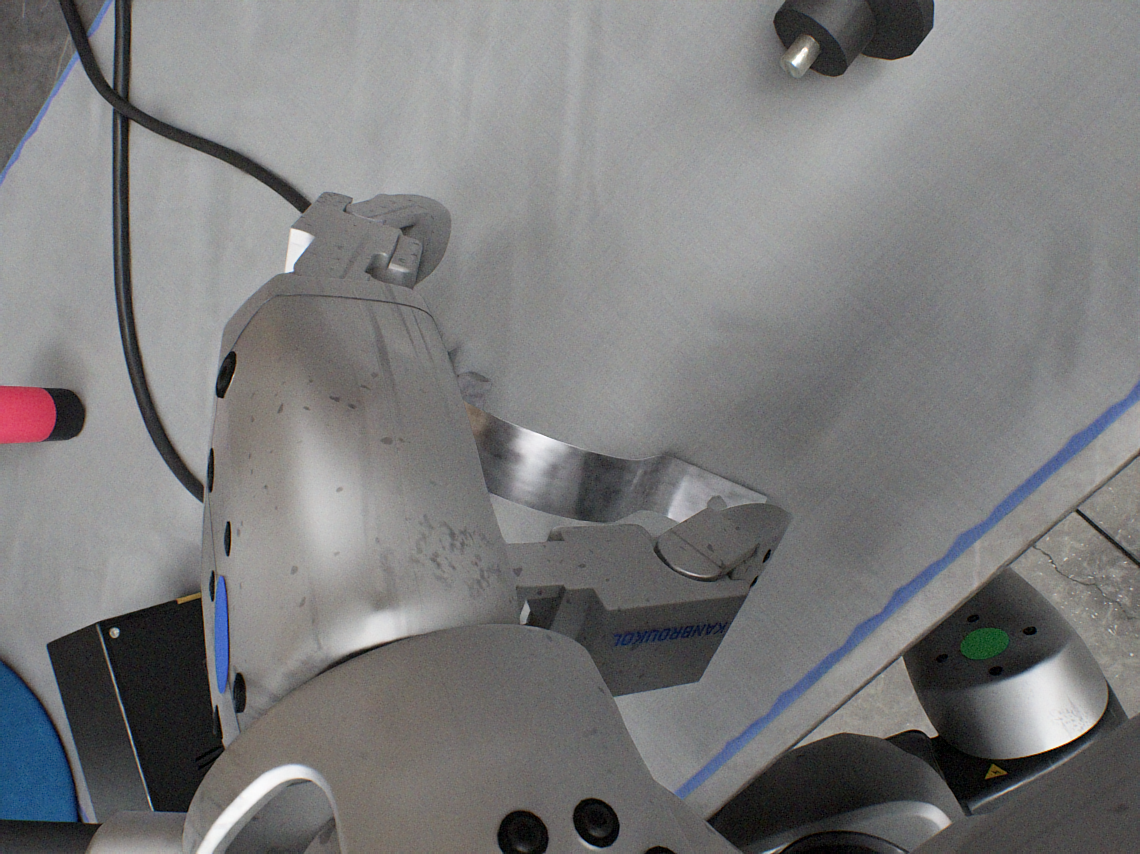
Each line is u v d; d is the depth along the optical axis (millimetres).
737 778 238
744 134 233
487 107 263
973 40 212
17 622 339
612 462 198
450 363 133
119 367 322
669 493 241
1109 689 395
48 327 336
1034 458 208
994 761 388
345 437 107
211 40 304
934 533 217
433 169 270
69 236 331
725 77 235
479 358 263
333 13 284
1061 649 389
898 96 219
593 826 73
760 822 380
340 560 98
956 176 214
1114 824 52
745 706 236
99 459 327
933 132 216
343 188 283
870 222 222
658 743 245
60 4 325
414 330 131
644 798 82
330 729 80
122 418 322
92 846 90
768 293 232
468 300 266
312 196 288
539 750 79
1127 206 200
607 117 248
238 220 300
